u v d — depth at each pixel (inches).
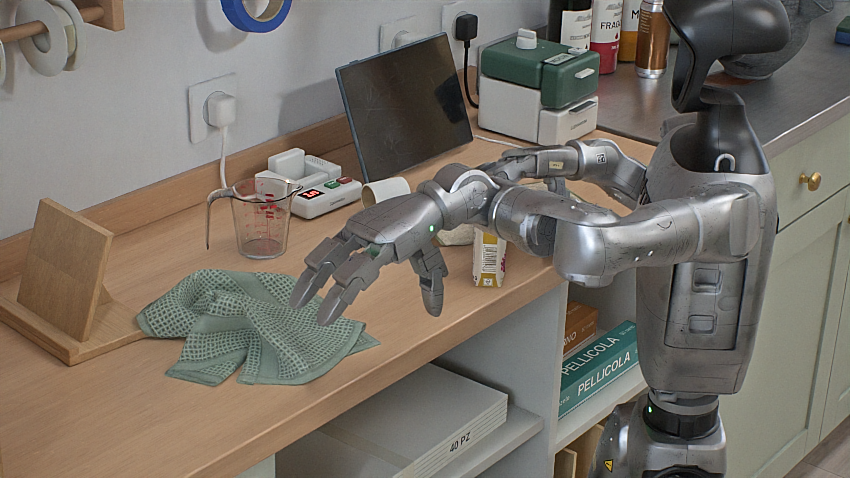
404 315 68.38
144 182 76.73
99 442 57.86
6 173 69.45
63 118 71.20
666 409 68.98
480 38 97.11
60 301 65.31
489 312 70.04
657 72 100.95
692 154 63.27
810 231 102.02
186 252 73.96
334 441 75.21
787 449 111.76
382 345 65.69
